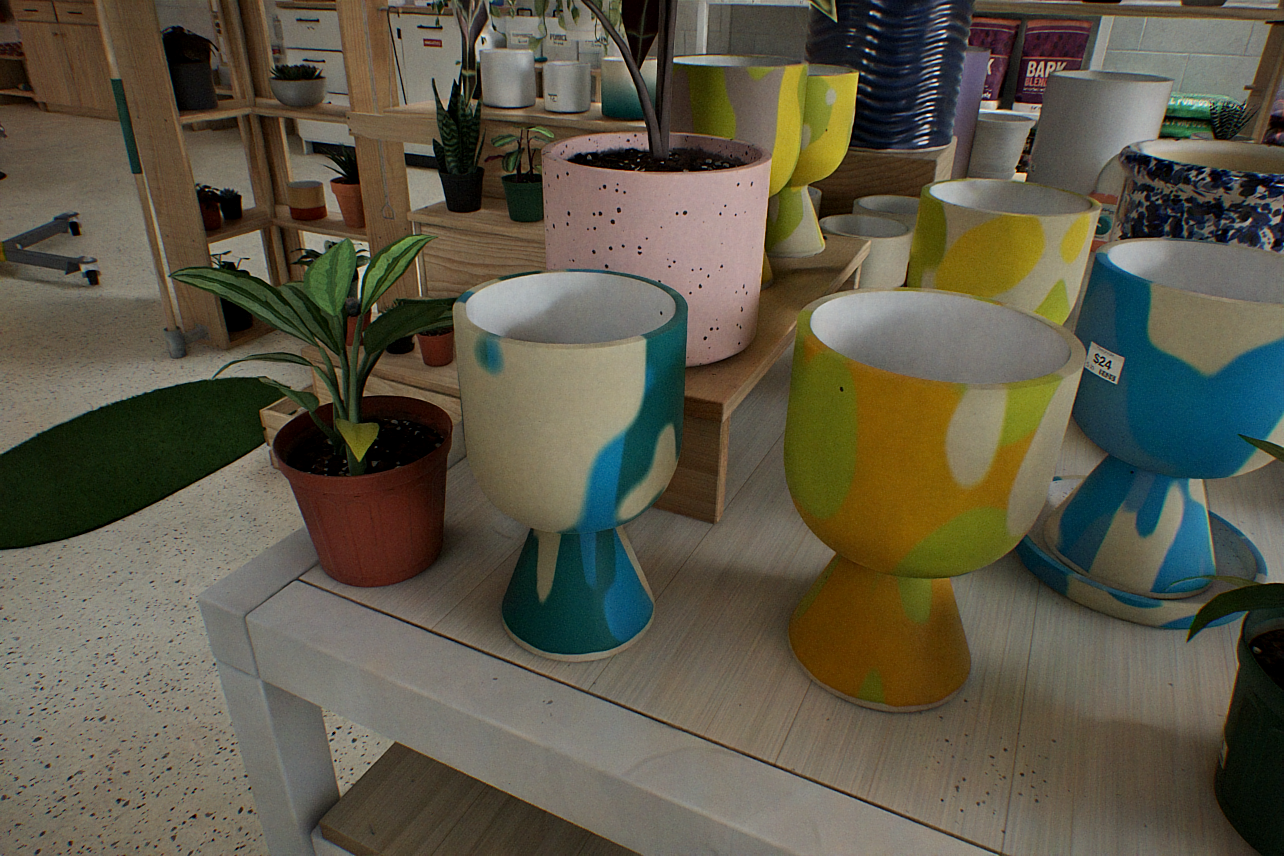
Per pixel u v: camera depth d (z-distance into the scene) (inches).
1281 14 58.29
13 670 58.51
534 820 23.14
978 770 16.16
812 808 15.34
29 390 96.77
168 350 107.47
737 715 17.26
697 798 15.48
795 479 16.26
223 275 18.43
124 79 95.86
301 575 21.08
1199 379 17.45
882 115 41.40
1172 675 18.47
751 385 22.76
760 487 24.97
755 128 25.08
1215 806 15.55
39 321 115.41
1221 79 149.21
